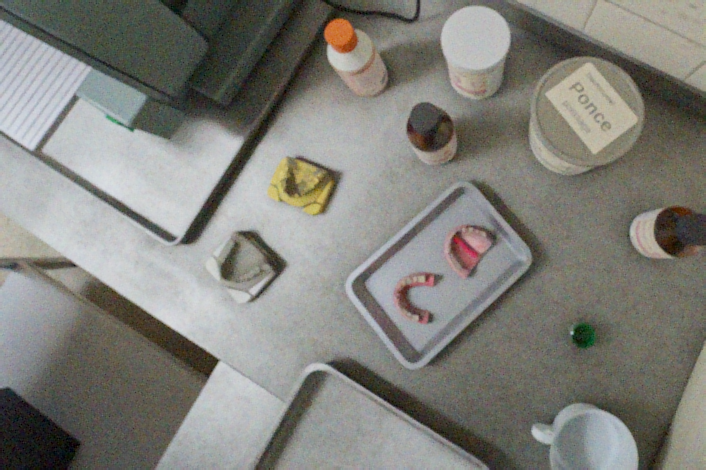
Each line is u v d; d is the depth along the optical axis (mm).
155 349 1254
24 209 649
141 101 524
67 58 548
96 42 435
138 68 477
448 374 592
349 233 634
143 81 490
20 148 647
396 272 619
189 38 521
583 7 577
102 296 1489
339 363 597
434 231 631
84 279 1502
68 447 1146
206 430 581
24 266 1293
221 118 671
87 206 648
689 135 657
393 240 610
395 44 696
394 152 659
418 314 597
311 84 684
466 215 635
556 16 628
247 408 586
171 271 626
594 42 628
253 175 655
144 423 1195
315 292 617
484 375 591
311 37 677
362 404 583
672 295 609
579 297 611
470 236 622
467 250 614
